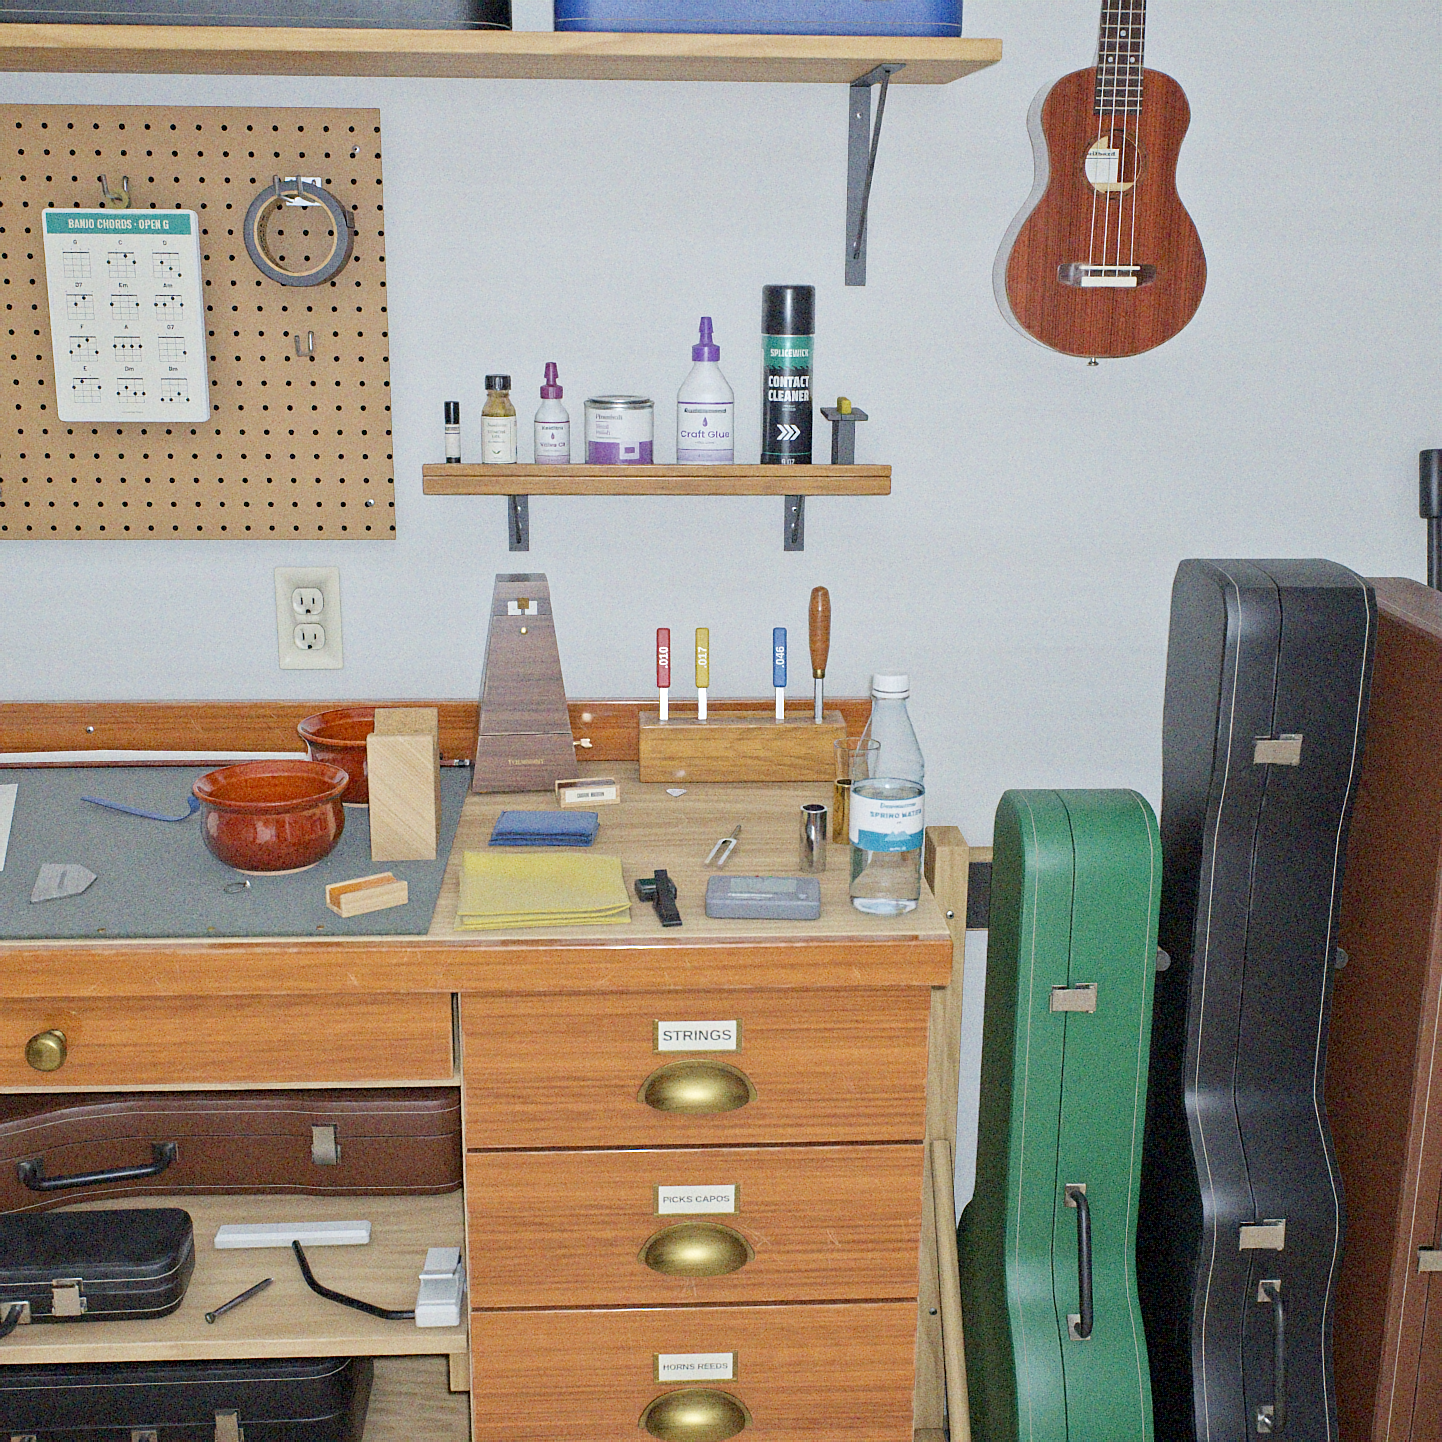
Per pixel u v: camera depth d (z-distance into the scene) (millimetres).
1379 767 1812
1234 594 1716
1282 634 1715
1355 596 1722
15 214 1860
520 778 1923
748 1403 1672
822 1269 1640
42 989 1510
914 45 1611
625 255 1925
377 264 1892
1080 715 2083
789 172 1912
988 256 1945
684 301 1940
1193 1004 1829
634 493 1881
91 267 1839
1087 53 1897
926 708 2071
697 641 1980
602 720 2034
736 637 2038
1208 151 1929
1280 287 1970
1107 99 1794
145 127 1845
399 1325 1669
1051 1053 1828
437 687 2035
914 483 2004
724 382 1899
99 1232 1709
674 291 1937
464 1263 1769
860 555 2021
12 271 1874
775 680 1987
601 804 1893
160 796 1892
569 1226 1615
